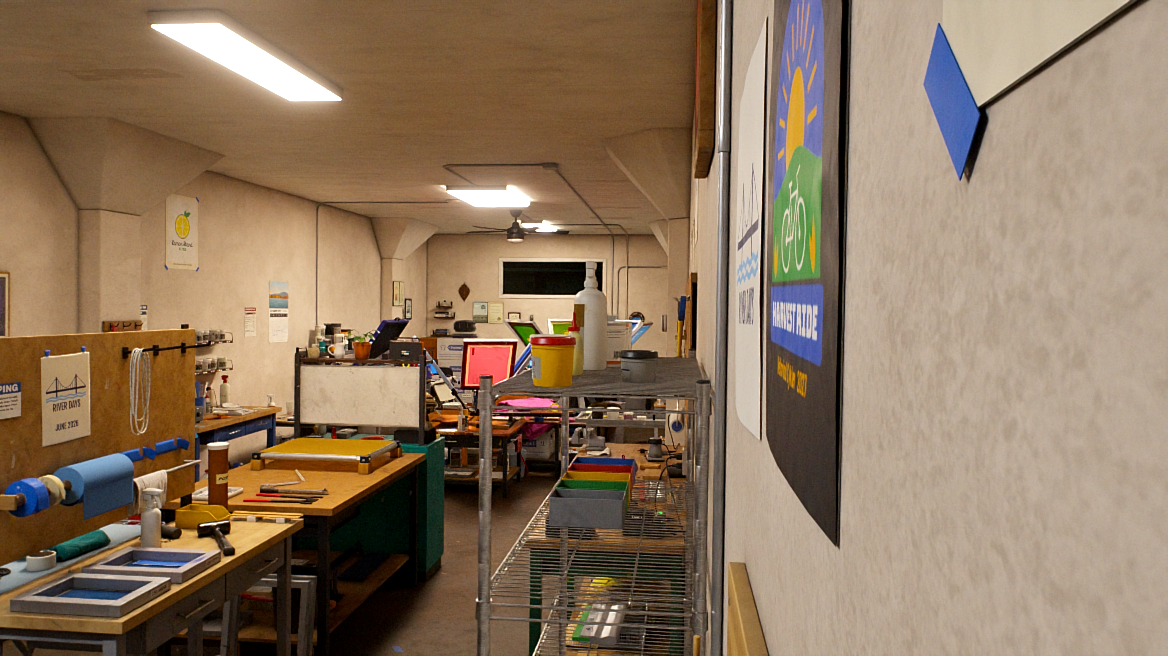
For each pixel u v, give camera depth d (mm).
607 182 7749
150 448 3338
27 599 2522
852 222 372
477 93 4527
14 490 2595
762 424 746
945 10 240
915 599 267
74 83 4424
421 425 5522
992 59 203
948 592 235
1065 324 167
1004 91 198
